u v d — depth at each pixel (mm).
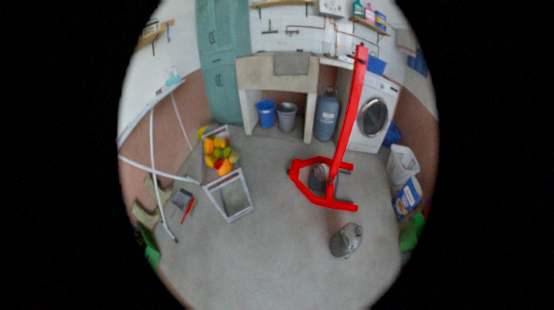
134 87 402
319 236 746
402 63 879
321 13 970
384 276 325
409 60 664
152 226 557
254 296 457
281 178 1141
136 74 386
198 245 652
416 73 632
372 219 732
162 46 630
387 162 1139
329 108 1197
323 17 1073
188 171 1183
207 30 1049
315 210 898
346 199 926
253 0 1014
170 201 868
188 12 785
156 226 607
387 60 1013
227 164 616
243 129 1733
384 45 921
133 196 411
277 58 973
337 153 817
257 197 1007
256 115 1727
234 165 719
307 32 1245
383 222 670
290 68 1005
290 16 1172
